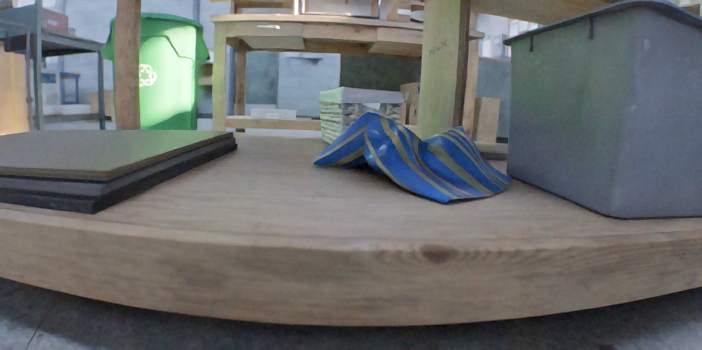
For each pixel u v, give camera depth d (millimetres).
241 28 1960
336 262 211
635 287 225
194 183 355
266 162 509
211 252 209
